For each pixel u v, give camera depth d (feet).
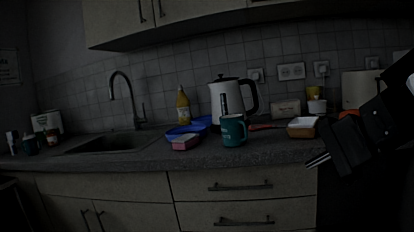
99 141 4.141
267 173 2.162
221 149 2.281
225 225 2.238
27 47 4.805
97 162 2.460
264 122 3.218
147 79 4.246
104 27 3.123
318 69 3.483
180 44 3.955
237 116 2.446
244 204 2.293
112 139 4.285
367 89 2.321
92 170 2.509
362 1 2.426
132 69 4.273
